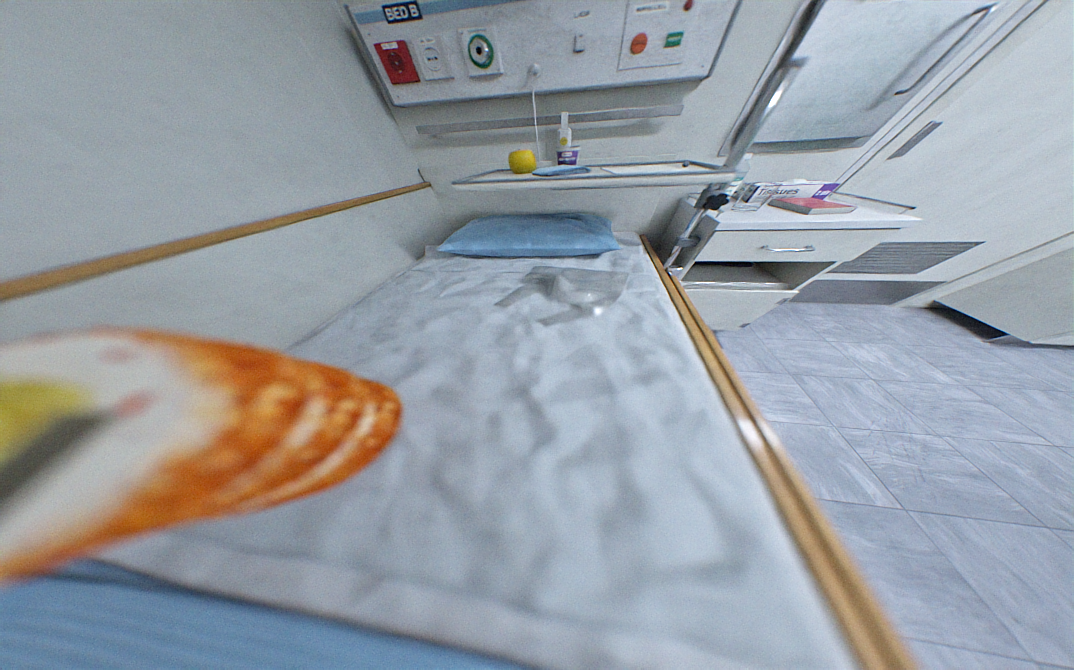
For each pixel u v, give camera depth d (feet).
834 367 3.332
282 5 1.516
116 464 0.391
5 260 0.861
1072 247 2.997
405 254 2.740
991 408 2.751
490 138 2.542
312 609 0.666
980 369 3.186
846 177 2.531
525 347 1.482
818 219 1.948
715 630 0.599
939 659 1.484
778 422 2.742
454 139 2.585
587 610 0.635
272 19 1.478
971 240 3.048
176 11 1.145
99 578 0.723
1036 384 2.968
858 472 2.307
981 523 1.973
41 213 0.910
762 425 1.094
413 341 1.584
